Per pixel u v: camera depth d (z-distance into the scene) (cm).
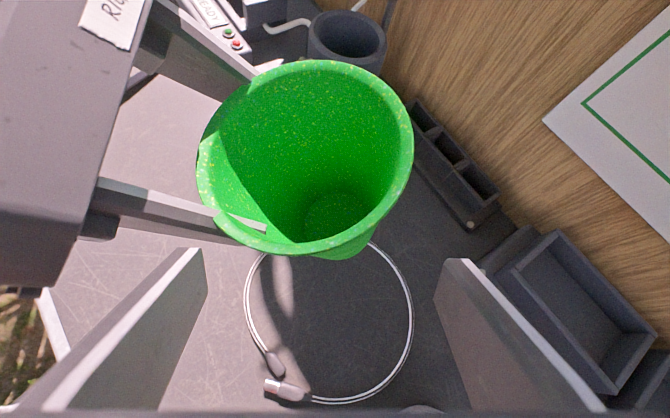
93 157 7.1
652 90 23.6
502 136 36.8
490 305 7.8
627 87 24.8
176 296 8.2
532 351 6.4
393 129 11.8
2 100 6.1
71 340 27.9
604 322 34.2
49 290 29.2
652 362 31.0
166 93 40.9
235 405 27.9
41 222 6.4
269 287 32.7
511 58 31.6
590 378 29.6
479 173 39.1
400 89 47.4
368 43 42.9
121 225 10.3
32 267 6.8
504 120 35.6
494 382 7.1
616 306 33.0
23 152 6.2
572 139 30.0
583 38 26.0
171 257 9.0
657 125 24.4
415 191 41.0
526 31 29.3
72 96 6.9
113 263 31.1
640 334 32.0
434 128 40.7
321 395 29.3
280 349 30.4
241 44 41.5
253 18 42.6
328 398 28.8
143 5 8.3
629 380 30.9
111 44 7.7
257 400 28.3
